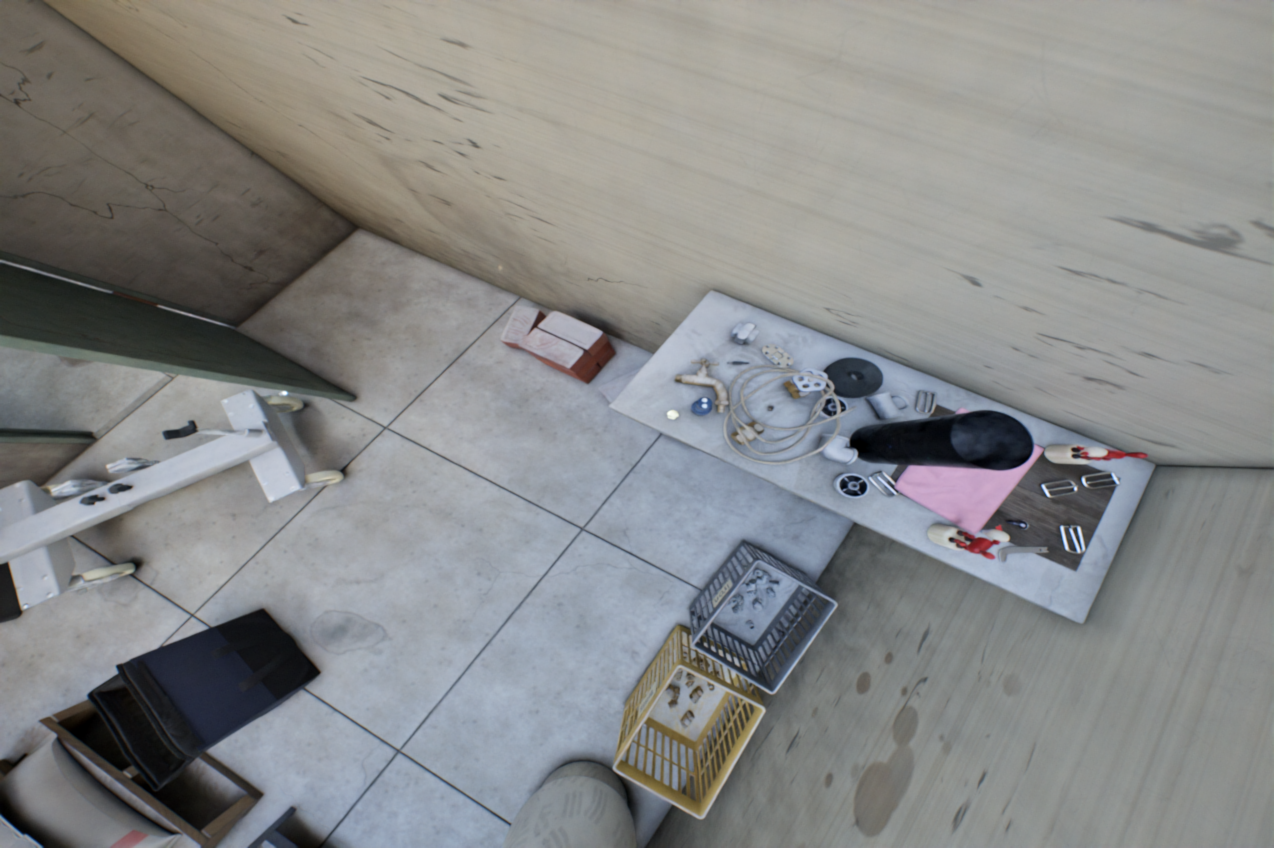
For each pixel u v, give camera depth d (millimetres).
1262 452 403
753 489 1109
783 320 586
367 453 1161
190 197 1013
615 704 964
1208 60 173
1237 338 294
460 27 340
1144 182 227
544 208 601
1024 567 481
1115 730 383
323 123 665
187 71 714
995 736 463
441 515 1104
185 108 911
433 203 804
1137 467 513
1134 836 331
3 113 739
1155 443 474
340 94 545
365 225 1314
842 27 220
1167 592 420
